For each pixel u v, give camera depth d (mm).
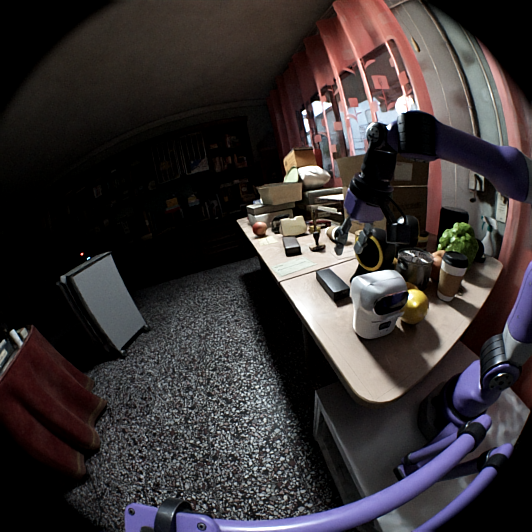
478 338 452
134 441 546
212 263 2698
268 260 661
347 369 231
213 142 2337
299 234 849
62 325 1746
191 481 402
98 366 1067
